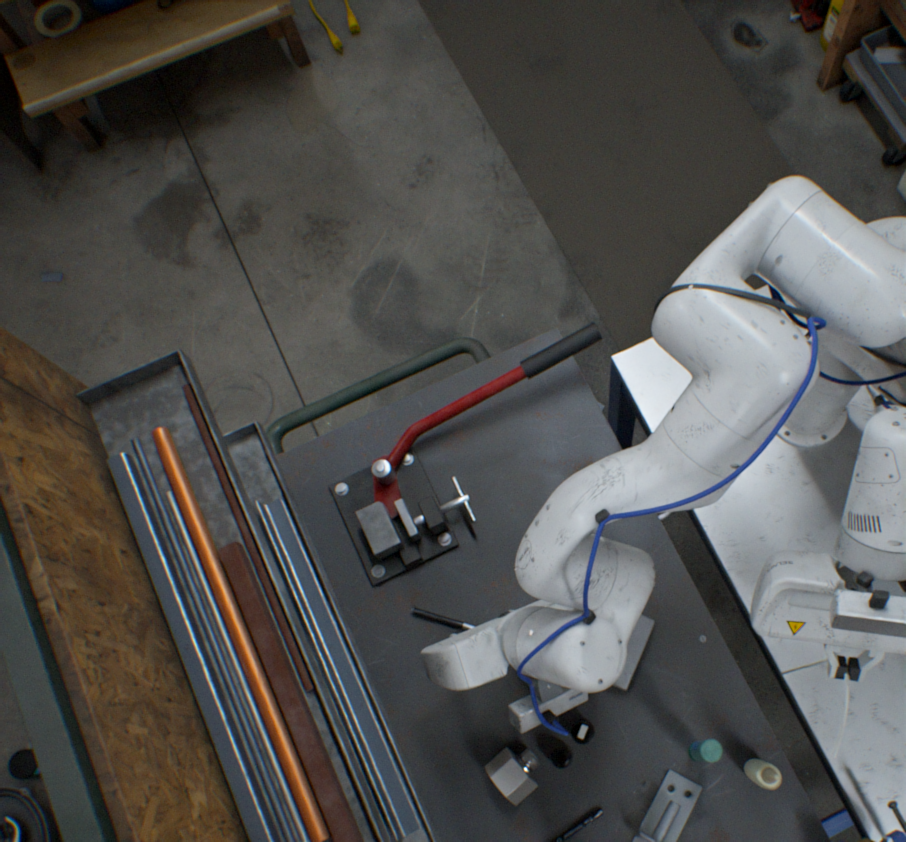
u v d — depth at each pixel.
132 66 1.932
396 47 2.364
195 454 0.803
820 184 2.257
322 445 1.175
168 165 2.275
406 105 2.319
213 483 0.796
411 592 1.125
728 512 1.203
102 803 0.558
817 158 2.276
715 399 0.664
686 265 2.197
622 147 2.281
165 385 0.820
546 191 2.250
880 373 0.949
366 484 1.151
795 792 1.064
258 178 2.265
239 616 0.753
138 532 0.765
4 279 2.195
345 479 1.153
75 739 0.562
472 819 1.057
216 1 1.989
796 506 1.205
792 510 1.204
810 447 1.226
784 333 0.646
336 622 0.955
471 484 1.161
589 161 2.272
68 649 0.585
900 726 1.132
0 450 0.620
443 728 1.083
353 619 1.117
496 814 1.058
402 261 2.205
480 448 1.173
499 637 0.882
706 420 0.672
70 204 2.247
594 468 0.735
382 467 1.103
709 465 0.688
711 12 2.390
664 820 1.018
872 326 0.672
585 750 1.076
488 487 1.160
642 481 0.709
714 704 1.090
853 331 0.684
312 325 2.162
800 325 0.725
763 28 2.377
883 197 2.247
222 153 2.284
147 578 0.761
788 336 0.646
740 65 2.347
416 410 1.187
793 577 0.730
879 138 2.290
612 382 1.333
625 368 1.257
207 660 0.745
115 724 0.595
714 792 1.064
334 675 0.933
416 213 2.238
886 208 2.239
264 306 2.175
